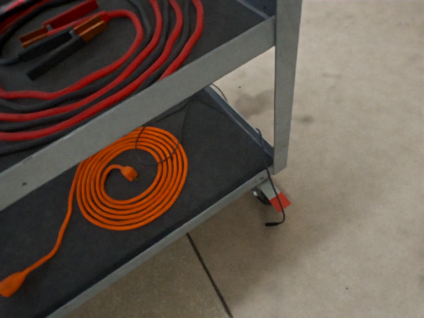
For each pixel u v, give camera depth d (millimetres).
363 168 789
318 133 873
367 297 632
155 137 792
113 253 646
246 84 1031
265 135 903
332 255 689
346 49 1035
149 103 323
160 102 331
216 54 327
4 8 559
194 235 776
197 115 814
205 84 351
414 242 672
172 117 827
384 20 1079
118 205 702
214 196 675
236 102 995
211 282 708
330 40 1074
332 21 1127
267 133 906
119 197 720
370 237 695
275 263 703
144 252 595
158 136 800
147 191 708
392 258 663
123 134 334
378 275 650
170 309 691
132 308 707
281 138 563
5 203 309
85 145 314
